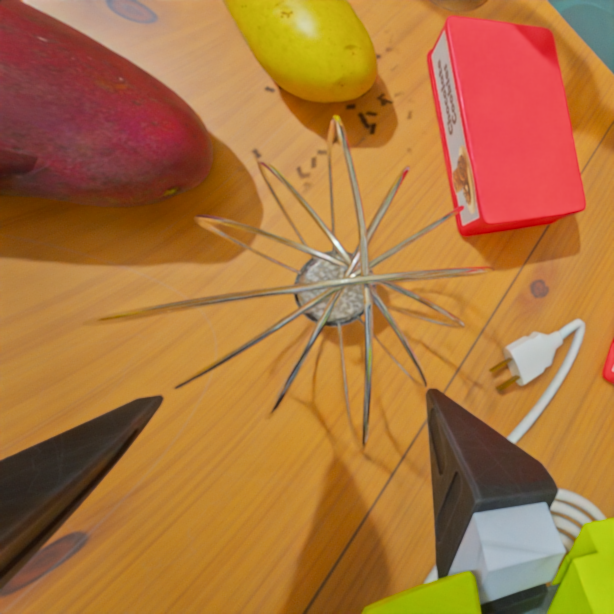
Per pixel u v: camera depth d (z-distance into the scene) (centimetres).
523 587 10.9
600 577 10.8
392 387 25.0
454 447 13.0
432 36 29.4
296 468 22.2
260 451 21.6
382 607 8.3
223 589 20.9
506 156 25.4
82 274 20.0
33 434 19.3
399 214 26.6
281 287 9.2
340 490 23.0
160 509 20.2
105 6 21.8
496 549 10.4
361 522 23.3
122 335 20.1
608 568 11.1
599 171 35.3
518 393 28.9
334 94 22.3
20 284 19.5
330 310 10.2
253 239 22.5
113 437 11.0
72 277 19.9
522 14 33.6
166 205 21.2
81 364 19.7
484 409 27.6
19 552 10.3
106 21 21.7
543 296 31.0
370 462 23.9
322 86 21.6
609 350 33.0
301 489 22.2
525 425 28.2
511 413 28.5
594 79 36.5
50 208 20.0
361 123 26.2
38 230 19.8
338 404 23.5
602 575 10.9
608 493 31.4
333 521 22.7
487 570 10.0
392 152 26.9
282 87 22.4
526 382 27.7
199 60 22.7
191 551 20.5
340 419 23.4
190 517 20.5
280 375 22.3
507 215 24.9
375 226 11.0
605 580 10.8
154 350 20.4
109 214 20.5
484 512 11.2
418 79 28.5
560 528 28.6
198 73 22.6
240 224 11.4
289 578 21.8
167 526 20.3
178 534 20.4
